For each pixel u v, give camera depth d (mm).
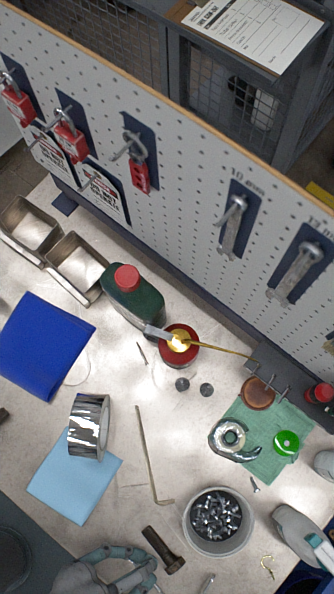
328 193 1993
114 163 598
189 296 952
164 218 641
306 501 846
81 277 965
